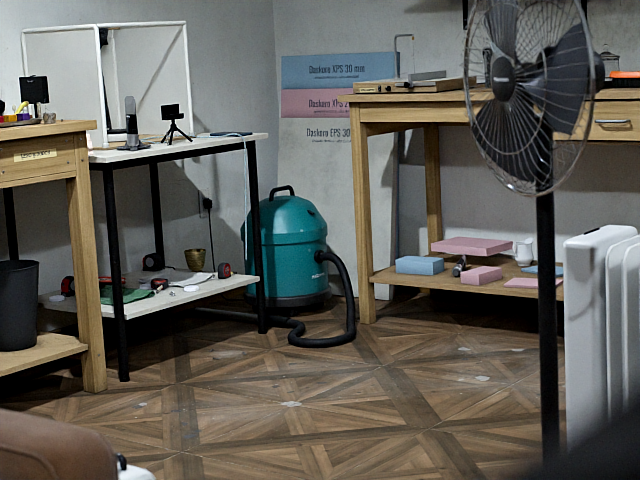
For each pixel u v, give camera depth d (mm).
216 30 5107
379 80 4610
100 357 3912
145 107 4565
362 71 5109
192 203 5052
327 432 3403
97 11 4583
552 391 2244
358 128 4514
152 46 4493
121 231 4745
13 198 4324
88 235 3842
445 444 3255
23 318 3834
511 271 4574
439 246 4770
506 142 2156
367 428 3420
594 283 2630
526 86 2120
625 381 2616
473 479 2993
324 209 5196
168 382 3994
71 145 3766
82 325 3887
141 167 4810
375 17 5072
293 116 5319
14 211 4255
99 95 4087
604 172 4571
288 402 3702
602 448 245
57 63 4195
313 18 5263
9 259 4325
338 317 4775
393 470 3083
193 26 4996
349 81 5154
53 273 4488
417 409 3567
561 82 2045
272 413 3607
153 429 3511
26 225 4377
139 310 4056
